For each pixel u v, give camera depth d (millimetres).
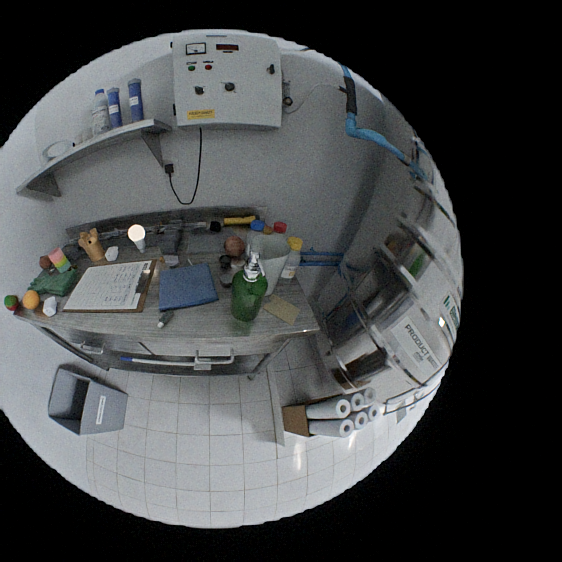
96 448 531
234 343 379
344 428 272
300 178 608
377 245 368
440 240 120
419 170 121
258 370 739
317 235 832
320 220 760
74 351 690
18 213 378
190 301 403
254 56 166
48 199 561
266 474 481
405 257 254
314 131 440
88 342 434
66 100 222
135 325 363
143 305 405
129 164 556
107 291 441
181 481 465
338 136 428
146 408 812
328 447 521
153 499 314
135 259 559
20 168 294
